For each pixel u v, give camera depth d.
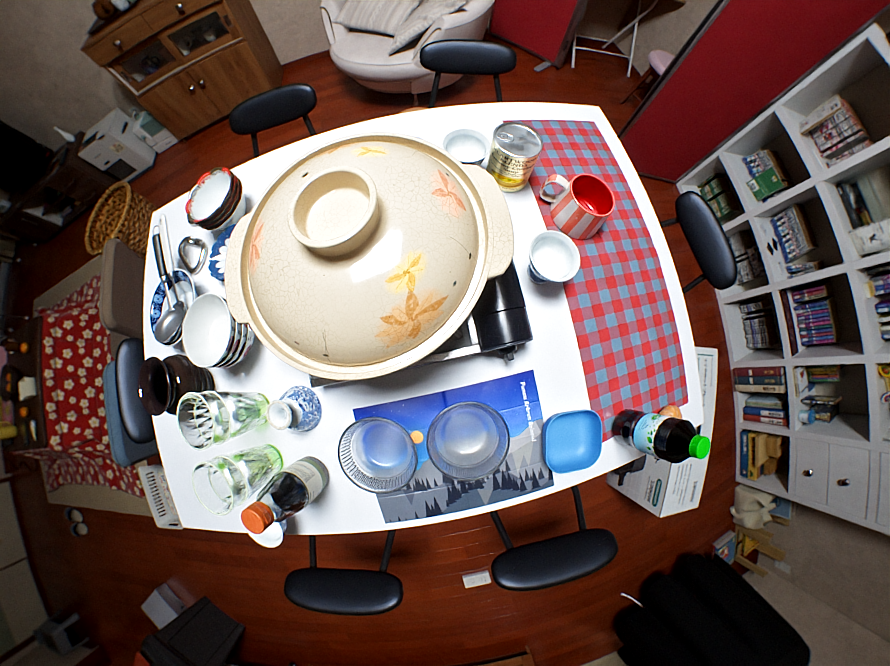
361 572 0.509
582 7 0.886
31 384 0.654
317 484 0.387
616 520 1.111
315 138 0.509
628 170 0.527
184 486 0.420
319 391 0.457
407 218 0.261
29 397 0.643
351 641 0.984
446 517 0.442
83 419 0.884
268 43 1.057
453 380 0.467
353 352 0.272
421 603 1.038
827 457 0.595
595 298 0.489
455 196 0.283
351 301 0.254
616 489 1.034
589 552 0.482
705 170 1.102
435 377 0.467
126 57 0.578
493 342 0.400
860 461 0.456
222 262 0.450
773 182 0.755
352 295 0.254
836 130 0.428
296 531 0.426
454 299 0.289
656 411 0.471
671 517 1.115
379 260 0.255
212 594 0.964
